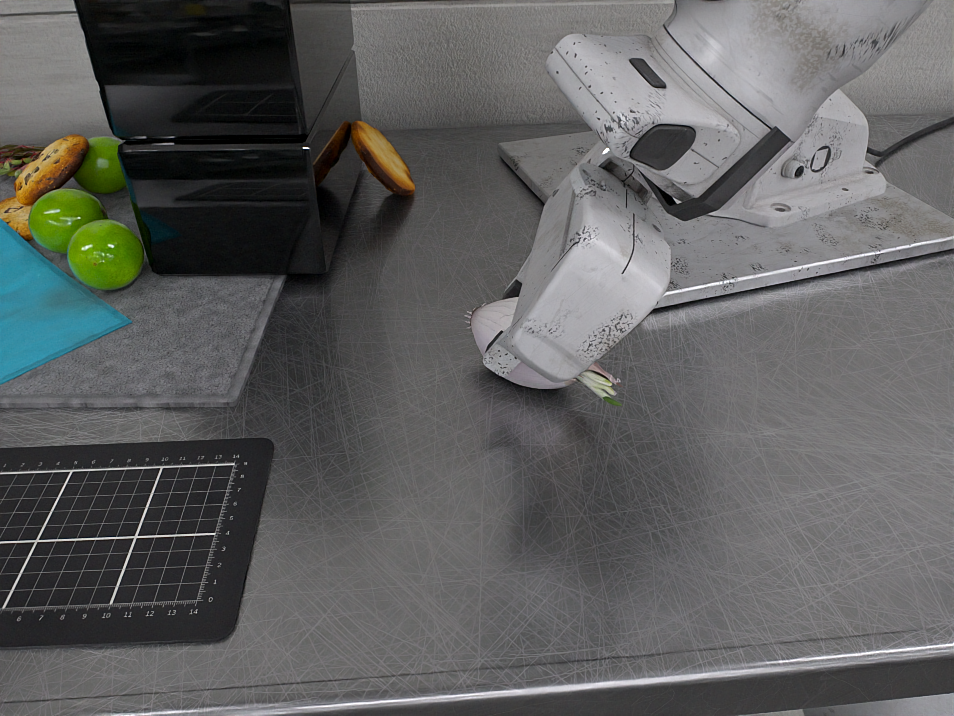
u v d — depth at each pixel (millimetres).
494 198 707
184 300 562
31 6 761
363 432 453
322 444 445
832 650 336
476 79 844
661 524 395
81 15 470
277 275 590
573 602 358
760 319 546
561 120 880
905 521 395
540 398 477
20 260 609
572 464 431
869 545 383
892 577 367
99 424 459
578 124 861
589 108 333
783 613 352
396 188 678
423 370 500
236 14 470
